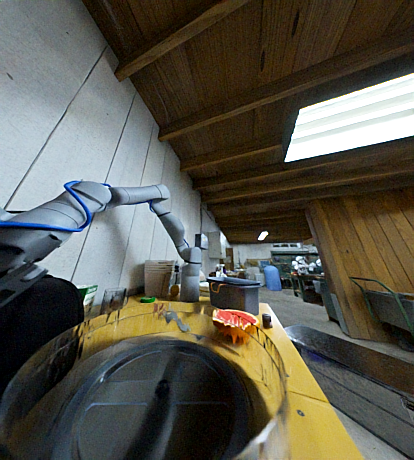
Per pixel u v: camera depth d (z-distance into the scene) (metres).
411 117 0.783
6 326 0.181
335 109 0.791
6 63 0.358
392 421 0.640
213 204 2.490
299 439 0.130
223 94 0.887
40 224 0.183
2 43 0.354
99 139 0.590
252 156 1.391
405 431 0.609
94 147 0.565
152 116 1.022
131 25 0.636
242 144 1.233
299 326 1.273
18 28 0.386
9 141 0.349
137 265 0.728
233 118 1.033
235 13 0.600
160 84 0.844
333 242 1.976
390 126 0.812
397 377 0.706
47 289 0.241
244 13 0.600
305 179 1.680
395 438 0.626
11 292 0.140
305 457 0.118
